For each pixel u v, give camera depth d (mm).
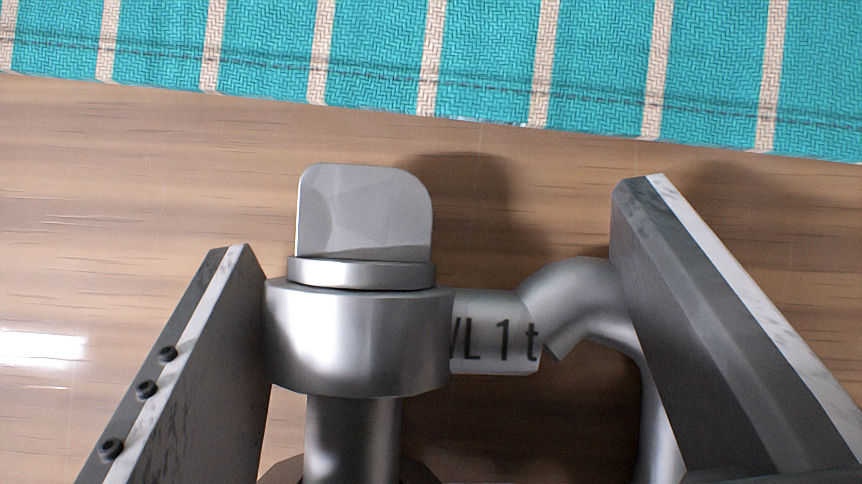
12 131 120
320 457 92
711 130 110
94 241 120
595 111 111
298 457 109
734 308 64
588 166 115
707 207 114
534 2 112
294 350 84
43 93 120
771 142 110
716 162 114
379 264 87
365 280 86
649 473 104
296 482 98
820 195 113
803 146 109
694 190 114
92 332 120
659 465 102
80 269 120
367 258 96
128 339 119
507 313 96
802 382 54
